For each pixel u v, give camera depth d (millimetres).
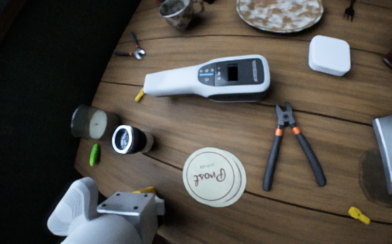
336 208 147
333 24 208
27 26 233
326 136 179
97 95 408
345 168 157
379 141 138
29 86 273
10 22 184
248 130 228
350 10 194
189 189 234
